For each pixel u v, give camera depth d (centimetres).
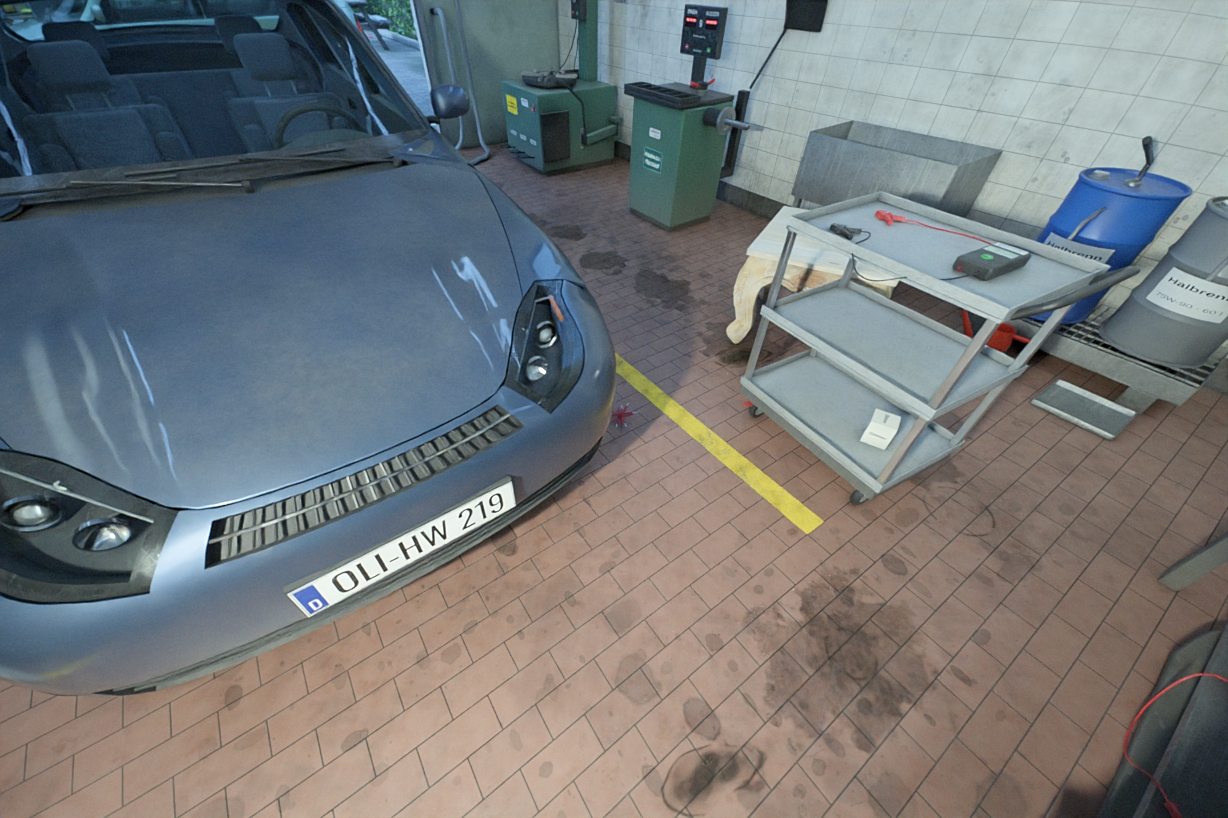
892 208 171.7
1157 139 223.6
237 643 106.5
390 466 109.1
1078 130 242.3
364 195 164.4
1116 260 221.7
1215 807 105.2
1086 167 244.8
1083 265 136.4
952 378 132.6
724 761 125.5
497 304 140.4
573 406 135.0
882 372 156.7
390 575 118.7
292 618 109.6
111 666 96.1
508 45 504.5
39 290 123.1
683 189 359.4
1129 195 206.1
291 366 111.5
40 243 133.7
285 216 148.9
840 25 306.5
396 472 107.2
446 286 138.2
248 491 97.3
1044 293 121.4
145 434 99.6
